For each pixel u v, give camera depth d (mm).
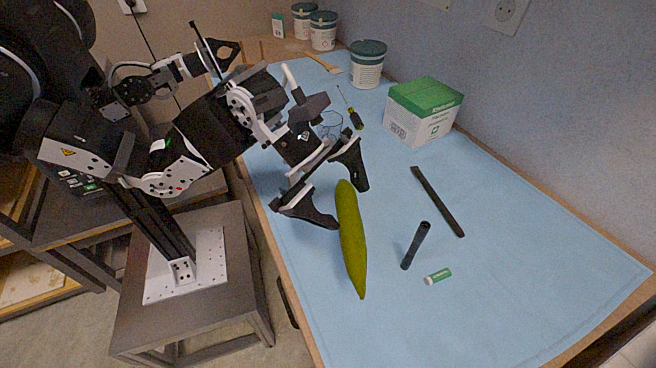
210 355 1011
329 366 385
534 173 631
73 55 429
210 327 799
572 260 491
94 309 1261
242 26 1252
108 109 633
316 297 451
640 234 493
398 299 448
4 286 1204
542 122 582
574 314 429
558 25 505
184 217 1038
